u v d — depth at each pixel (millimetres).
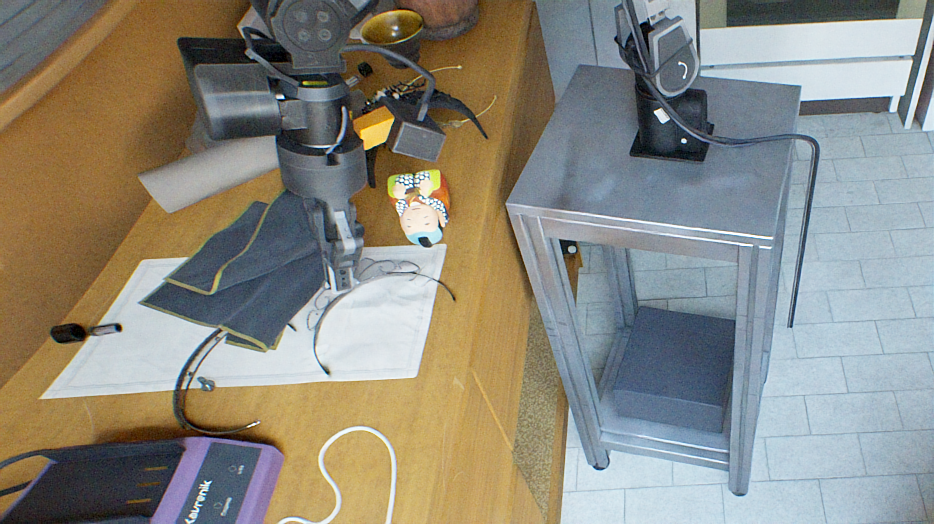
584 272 1804
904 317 1684
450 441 682
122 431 677
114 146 876
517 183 892
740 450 1273
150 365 722
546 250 926
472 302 775
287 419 679
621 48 827
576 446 1499
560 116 975
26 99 784
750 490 1426
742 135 938
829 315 1694
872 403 1542
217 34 1073
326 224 680
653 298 1744
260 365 717
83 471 596
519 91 1089
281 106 594
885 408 1533
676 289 1760
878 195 1946
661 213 851
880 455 1465
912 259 1797
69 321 762
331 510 620
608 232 874
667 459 1356
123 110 894
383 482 635
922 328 1662
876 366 1600
